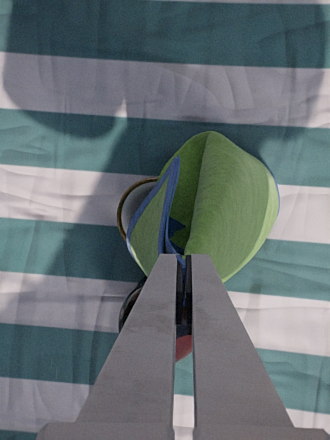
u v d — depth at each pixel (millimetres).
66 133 470
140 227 283
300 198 452
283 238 456
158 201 265
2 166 478
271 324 463
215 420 105
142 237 275
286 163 451
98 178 470
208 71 453
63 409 489
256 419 106
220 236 251
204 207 253
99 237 474
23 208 479
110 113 464
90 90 464
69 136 469
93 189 471
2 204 481
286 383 466
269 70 447
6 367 492
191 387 475
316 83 444
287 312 461
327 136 446
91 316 480
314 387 463
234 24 448
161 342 135
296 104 447
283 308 461
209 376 120
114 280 475
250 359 127
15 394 493
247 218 328
